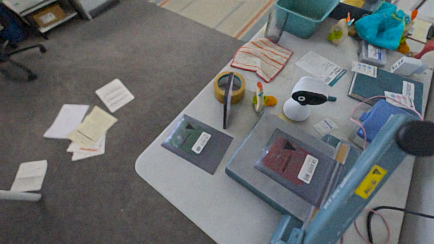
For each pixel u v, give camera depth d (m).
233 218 0.392
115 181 1.147
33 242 0.995
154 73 1.593
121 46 1.772
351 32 0.668
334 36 0.651
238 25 1.903
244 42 1.777
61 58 1.701
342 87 0.563
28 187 1.135
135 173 1.170
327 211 0.278
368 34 0.624
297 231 0.311
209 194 0.416
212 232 0.380
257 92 0.470
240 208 0.401
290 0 0.721
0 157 1.235
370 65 0.606
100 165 1.199
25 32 1.867
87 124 1.339
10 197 0.941
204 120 0.512
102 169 1.186
